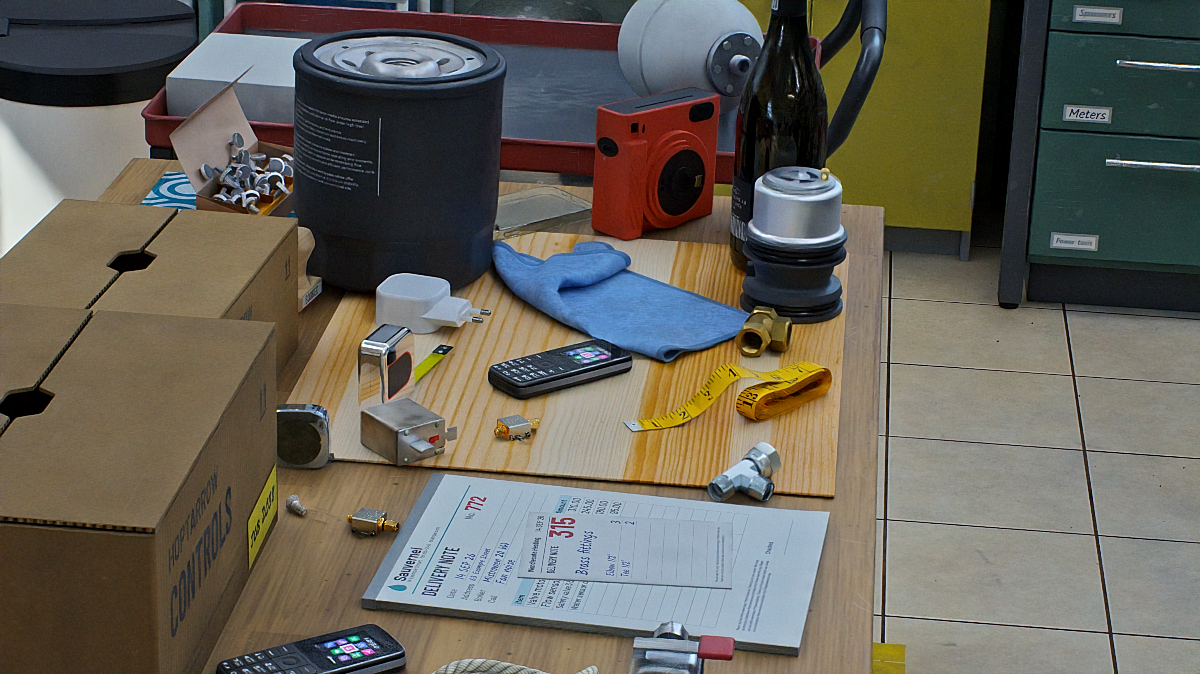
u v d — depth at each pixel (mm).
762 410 2177
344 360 2270
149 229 2222
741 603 1882
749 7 4812
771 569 1932
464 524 1982
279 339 2234
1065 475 4111
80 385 1818
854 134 4876
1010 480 4087
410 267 2382
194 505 1722
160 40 4339
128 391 1812
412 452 2084
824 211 2356
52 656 1661
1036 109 4610
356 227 2367
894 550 3854
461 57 2424
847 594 1916
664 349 2280
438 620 1859
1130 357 4560
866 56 2785
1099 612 3699
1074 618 3680
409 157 2342
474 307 2392
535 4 5019
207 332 1913
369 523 1970
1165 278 4747
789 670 1811
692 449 2127
